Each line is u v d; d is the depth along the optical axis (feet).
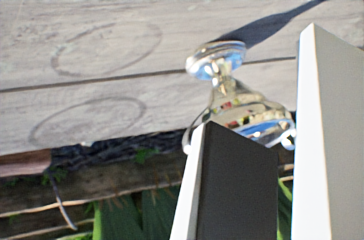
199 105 2.696
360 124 0.377
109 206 11.779
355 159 0.356
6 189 10.903
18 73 2.035
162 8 1.948
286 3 2.146
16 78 2.059
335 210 0.324
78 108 2.384
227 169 0.465
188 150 2.092
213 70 2.269
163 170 11.997
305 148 0.361
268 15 2.182
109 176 11.604
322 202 0.328
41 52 1.966
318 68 0.387
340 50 0.412
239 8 2.084
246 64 2.482
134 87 2.367
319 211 0.327
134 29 2.007
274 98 2.878
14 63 1.976
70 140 2.622
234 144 0.479
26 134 2.449
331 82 0.386
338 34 2.481
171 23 2.041
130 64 2.201
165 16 1.993
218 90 2.224
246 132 2.367
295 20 2.273
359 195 0.340
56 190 10.909
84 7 1.823
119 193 11.571
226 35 2.220
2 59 1.936
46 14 1.799
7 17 1.757
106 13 1.883
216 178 0.456
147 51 2.155
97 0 1.812
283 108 2.171
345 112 0.376
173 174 12.039
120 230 11.674
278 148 13.042
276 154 0.496
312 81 0.384
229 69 2.276
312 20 2.312
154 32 2.059
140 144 11.402
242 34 2.248
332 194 0.330
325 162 0.341
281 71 2.635
